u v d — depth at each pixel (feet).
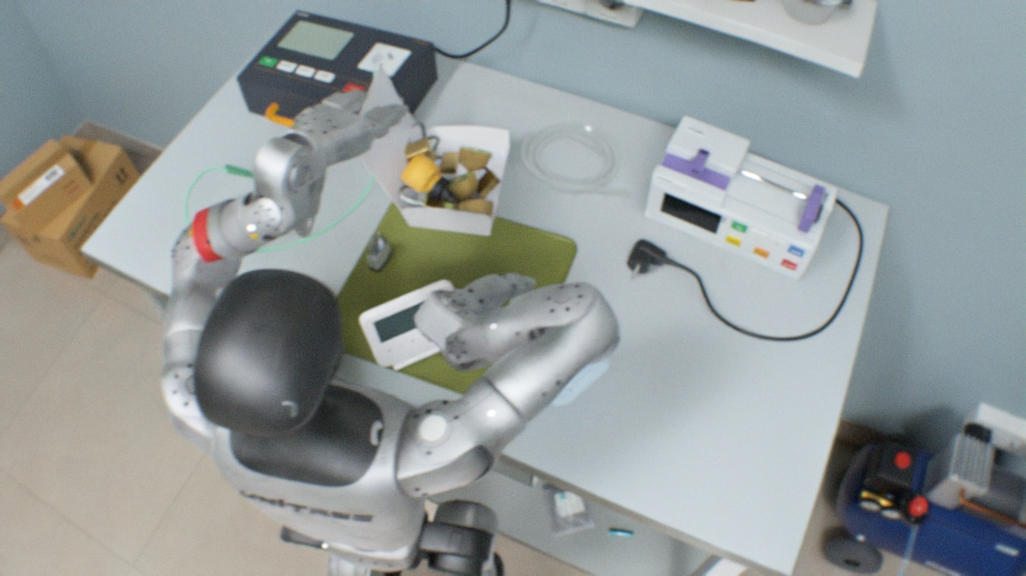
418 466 2.364
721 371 3.453
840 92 3.540
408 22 4.582
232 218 2.655
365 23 4.762
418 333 3.455
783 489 3.145
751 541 3.037
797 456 3.219
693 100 4.059
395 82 4.106
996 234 3.694
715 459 3.235
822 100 3.635
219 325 1.899
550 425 3.354
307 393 1.924
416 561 3.529
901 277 4.331
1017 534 4.453
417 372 3.509
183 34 5.788
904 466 4.618
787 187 3.636
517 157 4.171
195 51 5.914
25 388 6.647
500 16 4.210
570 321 2.478
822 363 3.447
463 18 4.351
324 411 2.291
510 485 5.249
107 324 6.985
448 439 2.344
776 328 3.556
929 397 5.104
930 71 3.178
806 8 2.868
